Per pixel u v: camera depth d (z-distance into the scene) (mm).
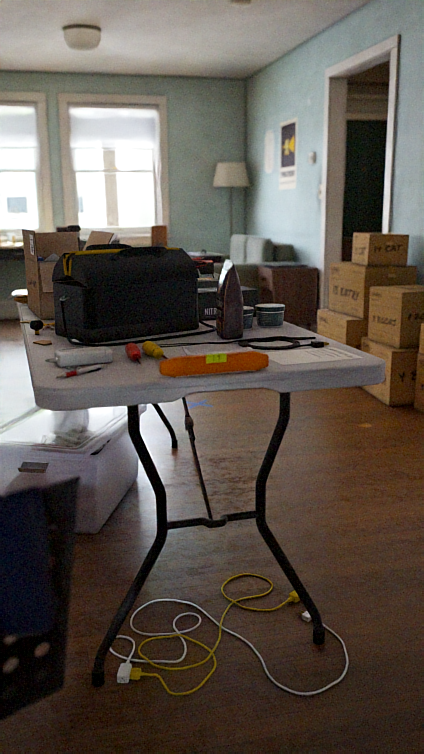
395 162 4626
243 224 7969
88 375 1432
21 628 832
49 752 1426
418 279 4439
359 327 4294
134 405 1497
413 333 3880
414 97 4350
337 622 1864
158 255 1880
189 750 1428
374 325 4093
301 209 6301
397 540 2320
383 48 4645
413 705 1551
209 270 2717
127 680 1629
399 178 4589
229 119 7672
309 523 2451
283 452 3168
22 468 2276
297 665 1690
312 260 6125
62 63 6758
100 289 1758
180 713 1533
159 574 2118
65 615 950
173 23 5343
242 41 5937
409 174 4465
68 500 876
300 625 1852
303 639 1792
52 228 7475
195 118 7585
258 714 1527
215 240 7935
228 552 2250
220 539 2339
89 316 1759
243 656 1726
